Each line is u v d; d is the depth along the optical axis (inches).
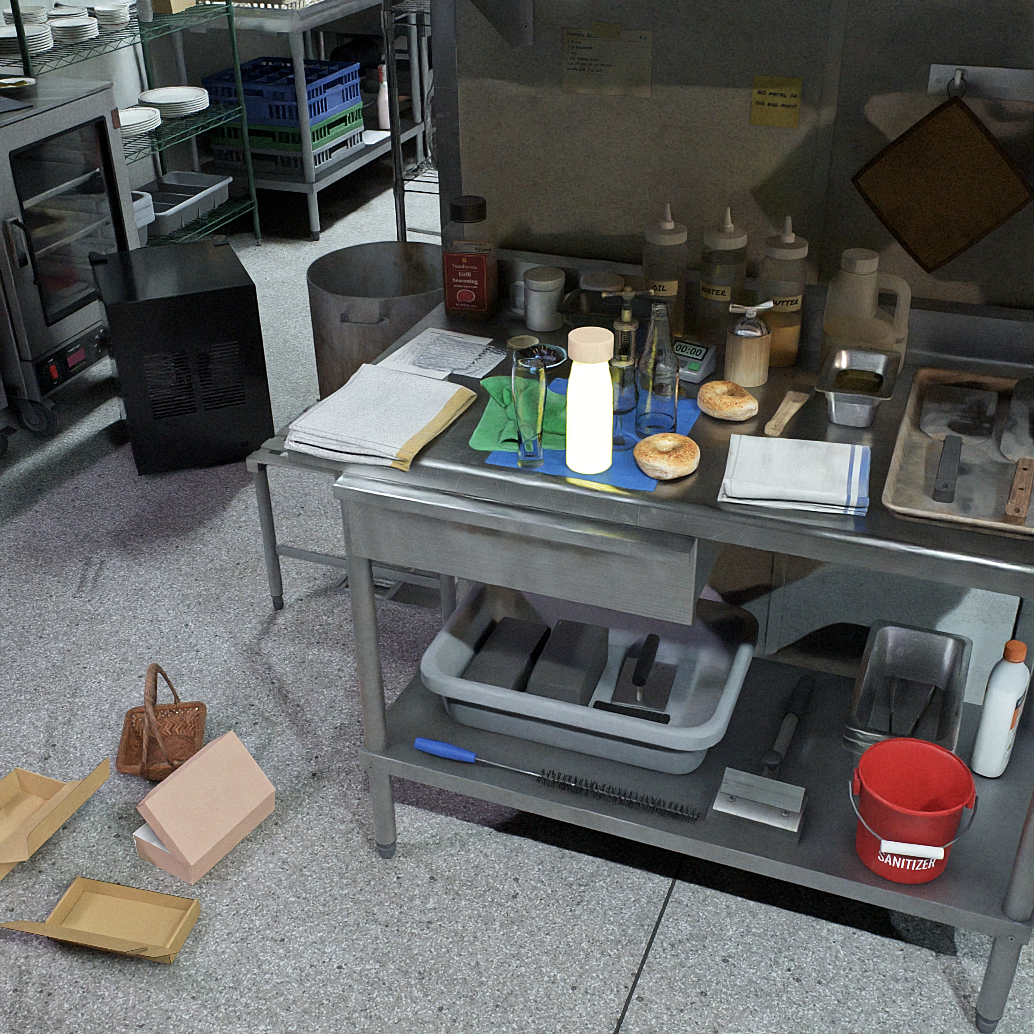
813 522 65.11
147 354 137.02
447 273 87.56
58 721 108.68
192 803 92.95
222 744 96.22
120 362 136.35
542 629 95.81
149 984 85.21
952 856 79.33
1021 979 84.11
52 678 113.78
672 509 67.16
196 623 120.55
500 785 85.61
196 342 138.40
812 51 76.44
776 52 77.23
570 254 88.92
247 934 88.67
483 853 94.75
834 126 78.04
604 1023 81.91
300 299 191.26
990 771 84.85
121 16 175.31
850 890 78.23
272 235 216.88
